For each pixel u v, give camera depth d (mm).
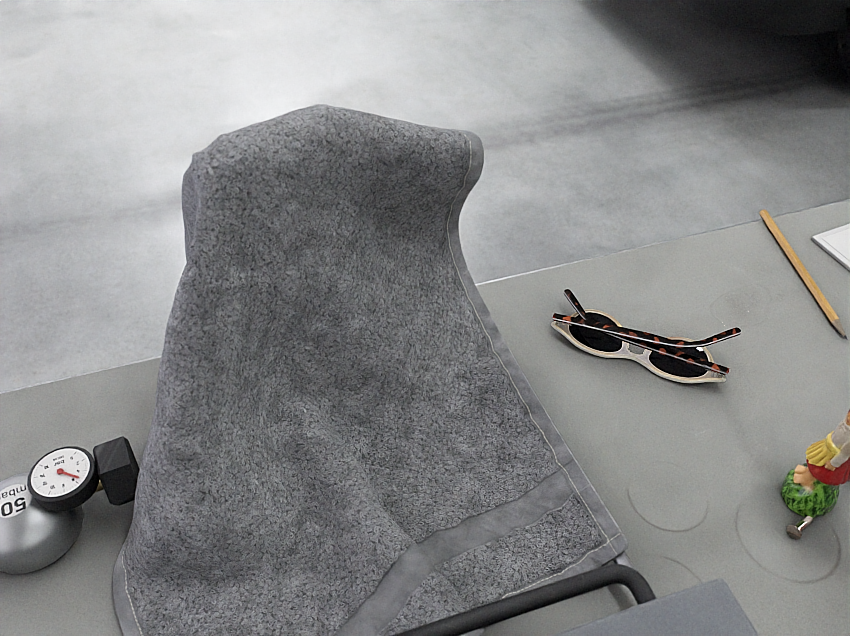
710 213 1835
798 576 475
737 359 597
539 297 644
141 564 457
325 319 475
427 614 437
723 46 2419
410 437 527
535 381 581
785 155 2005
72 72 2279
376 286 494
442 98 2192
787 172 1952
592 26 2510
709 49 2405
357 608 447
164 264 1697
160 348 1525
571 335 603
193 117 2114
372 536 456
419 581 445
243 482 455
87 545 486
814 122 2116
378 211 472
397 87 2233
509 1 2637
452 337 540
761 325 623
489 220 1811
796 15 1883
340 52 2377
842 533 495
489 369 536
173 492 434
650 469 527
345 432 513
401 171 452
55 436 543
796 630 452
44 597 462
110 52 2366
